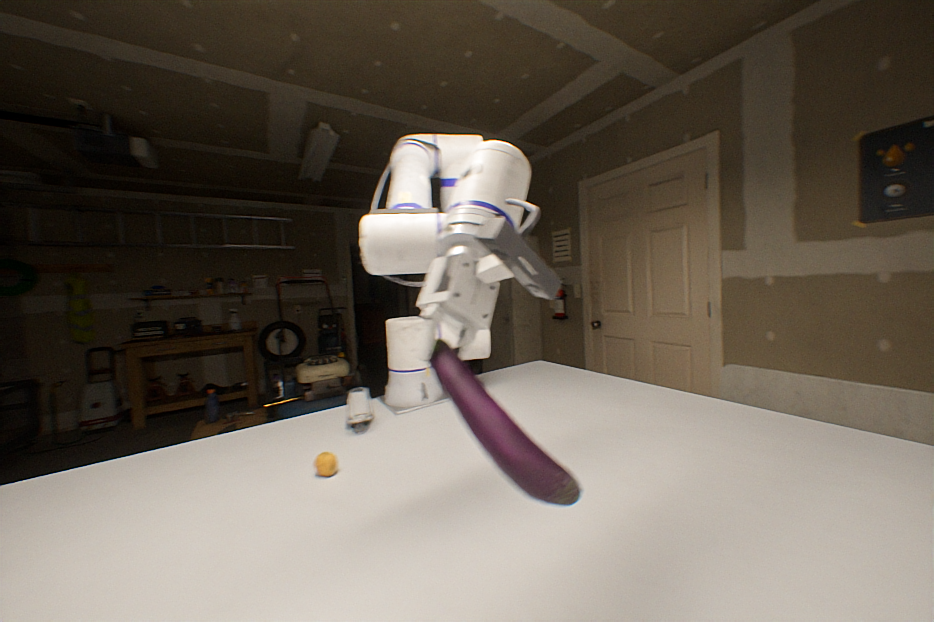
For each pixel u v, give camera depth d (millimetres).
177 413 3885
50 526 608
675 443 790
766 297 1841
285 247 4489
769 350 1846
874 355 1525
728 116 1932
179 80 1927
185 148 2788
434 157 980
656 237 2336
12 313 3326
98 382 3474
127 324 3765
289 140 2743
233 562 503
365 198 4561
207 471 775
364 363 6070
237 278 4306
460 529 547
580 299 2939
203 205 4117
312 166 3214
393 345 1130
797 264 1725
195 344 3681
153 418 3759
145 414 3501
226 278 4245
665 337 2328
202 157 2981
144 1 1412
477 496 630
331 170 3459
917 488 588
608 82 2168
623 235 2560
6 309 3305
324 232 4858
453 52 1816
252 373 3982
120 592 461
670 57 1952
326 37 1662
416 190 673
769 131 1783
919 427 1387
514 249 338
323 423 1026
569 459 744
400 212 571
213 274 4174
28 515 644
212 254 4168
